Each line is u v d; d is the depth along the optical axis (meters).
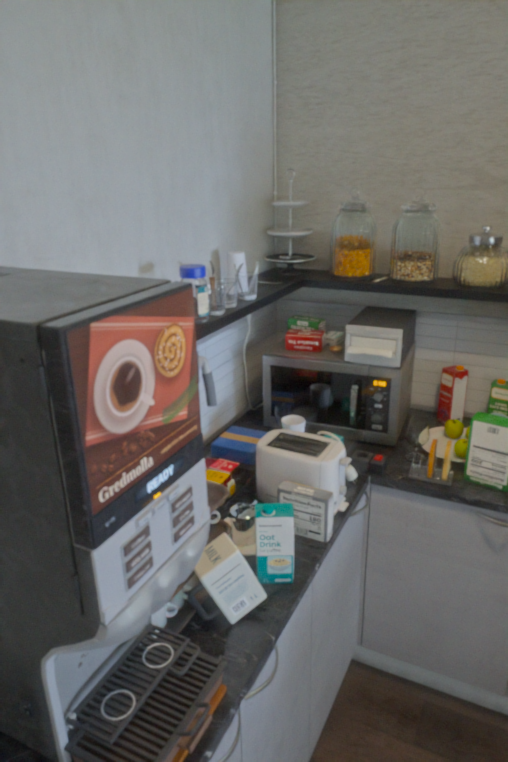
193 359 0.879
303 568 1.442
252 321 2.287
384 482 1.843
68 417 0.666
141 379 0.767
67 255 1.358
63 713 0.961
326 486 1.591
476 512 1.744
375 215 2.172
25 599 0.842
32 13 1.176
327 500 1.491
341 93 2.082
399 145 2.053
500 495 1.734
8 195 1.187
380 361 1.940
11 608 0.869
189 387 0.880
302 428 1.934
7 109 1.156
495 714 2.017
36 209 1.257
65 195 1.326
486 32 1.827
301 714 1.573
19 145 1.194
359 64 2.023
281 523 1.328
